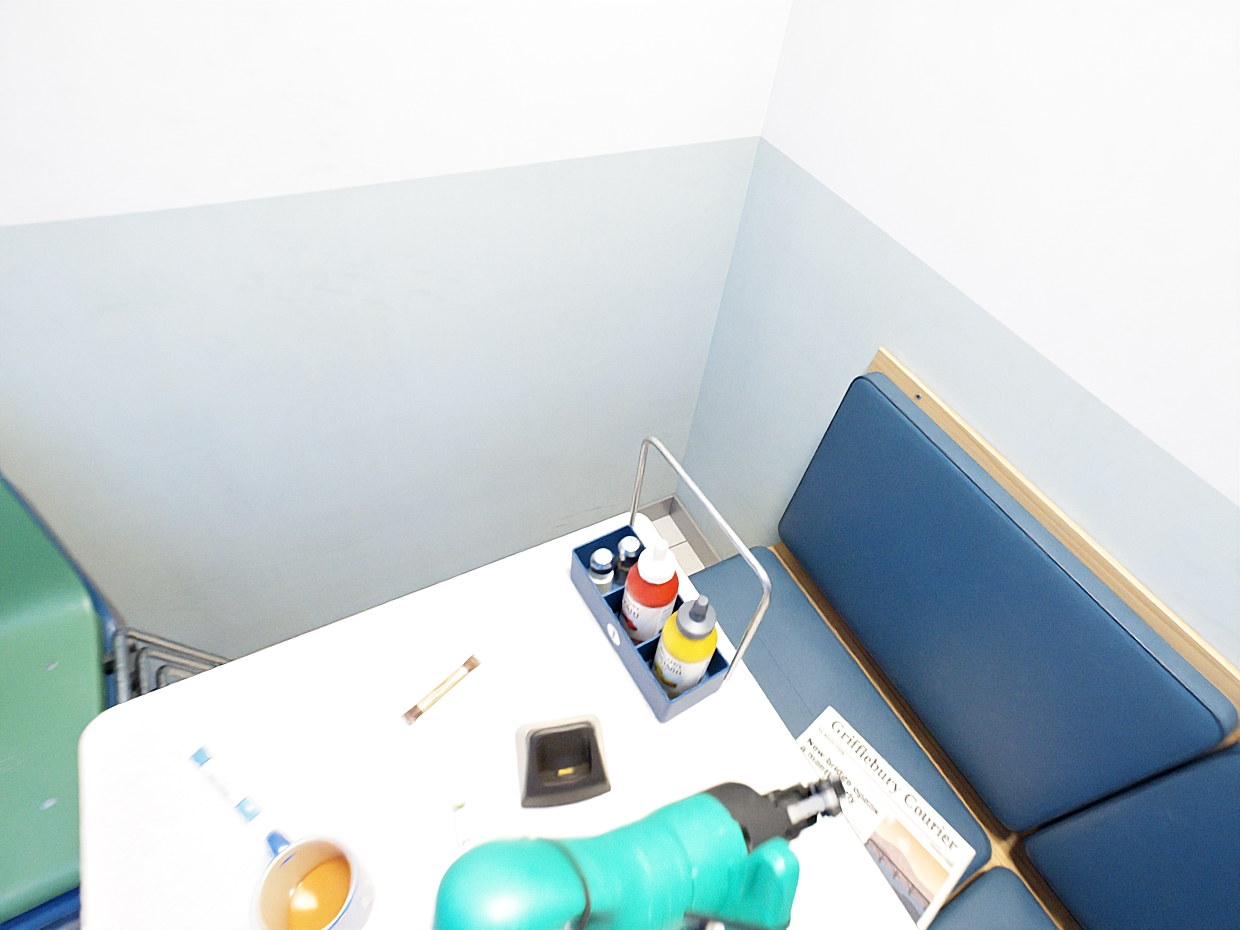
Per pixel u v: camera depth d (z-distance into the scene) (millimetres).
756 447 1444
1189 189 642
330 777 713
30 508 876
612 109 965
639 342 1355
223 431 1015
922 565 1025
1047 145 740
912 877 976
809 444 1280
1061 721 884
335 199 859
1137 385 734
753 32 991
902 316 990
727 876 431
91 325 820
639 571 749
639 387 1459
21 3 611
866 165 962
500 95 871
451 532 1486
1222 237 631
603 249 1140
